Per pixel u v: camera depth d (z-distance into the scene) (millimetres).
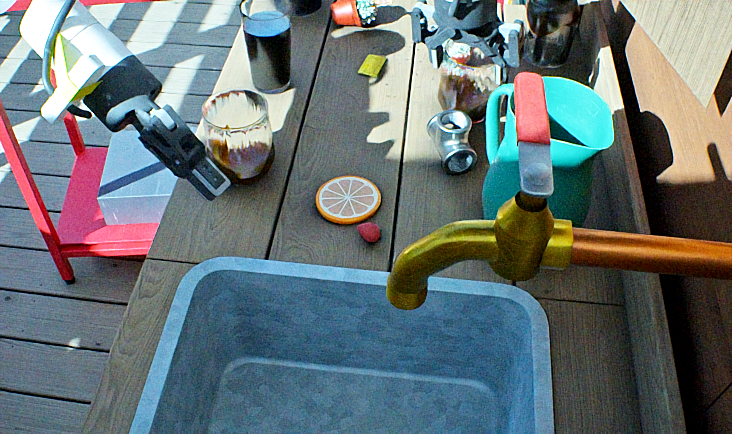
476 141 965
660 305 705
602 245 404
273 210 870
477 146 959
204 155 745
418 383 904
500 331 830
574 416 699
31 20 698
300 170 918
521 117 407
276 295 828
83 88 682
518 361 802
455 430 862
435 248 418
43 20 697
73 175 1903
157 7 2744
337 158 934
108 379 710
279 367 912
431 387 900
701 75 616
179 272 803
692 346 722
